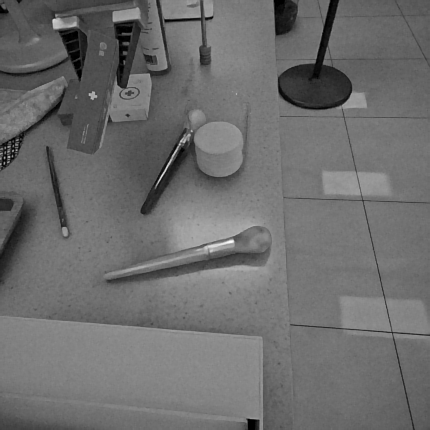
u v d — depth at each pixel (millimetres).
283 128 1776
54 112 492
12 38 595
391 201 1457
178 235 353
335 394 1043
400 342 1120
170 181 398
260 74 516
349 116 1800
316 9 2535
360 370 1078
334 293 1232
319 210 1453
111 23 336
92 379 207
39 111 471
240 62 539
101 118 253
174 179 399
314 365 1095
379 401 1025
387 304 1197
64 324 229
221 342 215
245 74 518
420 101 1836
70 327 227
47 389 206
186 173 404
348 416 1007
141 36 481
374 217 1415
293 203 1484
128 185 398
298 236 1384
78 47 326
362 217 1419
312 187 1530
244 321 296
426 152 1613
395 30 2286
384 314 1177
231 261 331
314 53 2182
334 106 1856
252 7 649
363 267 1285
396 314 1174
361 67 2057
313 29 2363
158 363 210
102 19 318
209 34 598
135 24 304
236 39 582
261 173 396
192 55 560
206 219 362
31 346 221
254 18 623
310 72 1986
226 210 368
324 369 1086
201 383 202
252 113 462
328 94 1863
